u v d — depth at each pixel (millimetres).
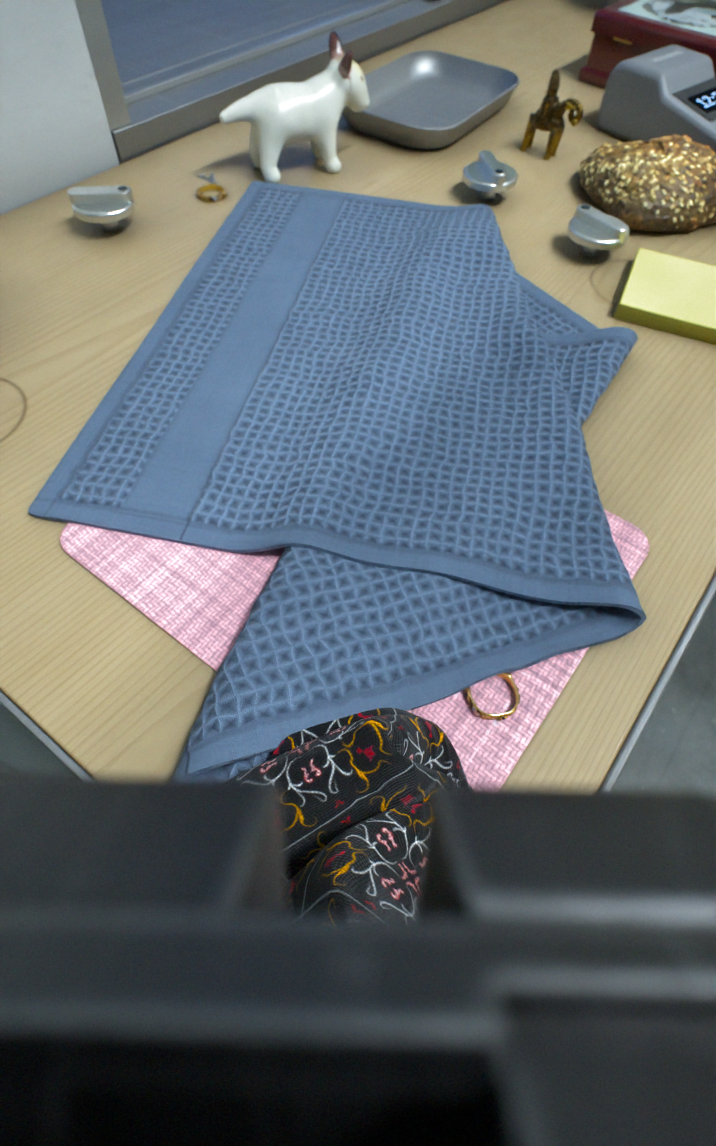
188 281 394
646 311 380
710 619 1350
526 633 256
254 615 240
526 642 254
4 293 384
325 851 167
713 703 1238
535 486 287
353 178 486
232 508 288
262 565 274
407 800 185
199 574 270
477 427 315
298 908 158
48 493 291
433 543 267
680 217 439
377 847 163
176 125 509
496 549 268
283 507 282
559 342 365
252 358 352
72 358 351
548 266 423
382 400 320
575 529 276
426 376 337
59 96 429
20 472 301
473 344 356
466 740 232
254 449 310
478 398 330
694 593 275
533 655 248
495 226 425
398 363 338
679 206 436
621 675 251
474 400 329
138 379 339
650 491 309
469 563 261
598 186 459
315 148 493
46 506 286
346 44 606
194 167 487
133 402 328
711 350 376
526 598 265
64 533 280
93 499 288
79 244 418
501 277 391
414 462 300
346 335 367
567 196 482
